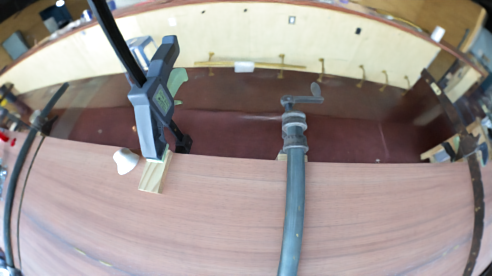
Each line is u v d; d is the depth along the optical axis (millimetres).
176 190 336
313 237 271
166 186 341
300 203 283
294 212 275
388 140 1514
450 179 284
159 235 282
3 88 2019
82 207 305
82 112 1925
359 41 1507
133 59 231
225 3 1333
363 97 1854
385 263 207
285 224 272
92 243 257
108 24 156
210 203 320
